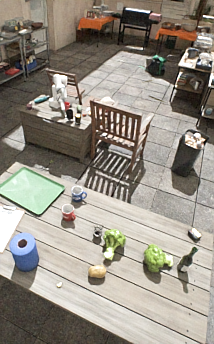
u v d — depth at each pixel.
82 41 7.190
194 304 1.220
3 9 4.510
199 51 4.782
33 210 1.587
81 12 7.197
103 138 2.931
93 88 4.903
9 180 1.769
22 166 1.901
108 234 1.346
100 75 5.455
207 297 1.250
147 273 1.326
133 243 1.460
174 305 1.210
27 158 3.122
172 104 4.609
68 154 3.128
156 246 1.335
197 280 1.315
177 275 1.329
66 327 1.745
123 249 1.426
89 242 1.444
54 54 6.347
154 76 5.661
